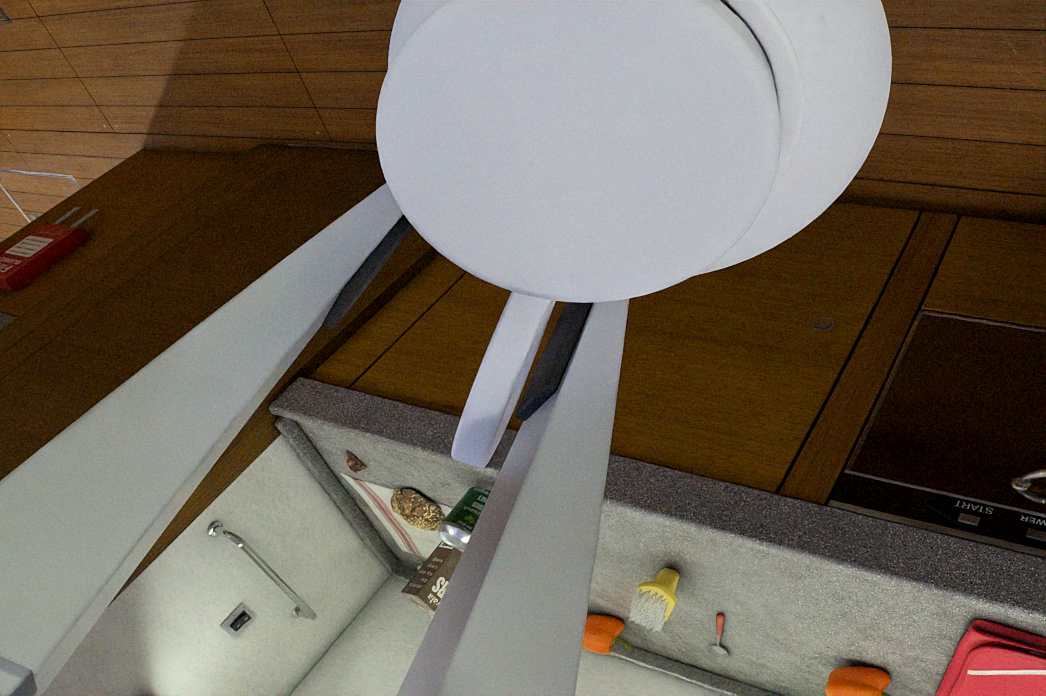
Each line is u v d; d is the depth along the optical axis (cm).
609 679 166.2
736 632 141.6
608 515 129.9
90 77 267.0
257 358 11.1
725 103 9.5
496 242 11.0
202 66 237.0
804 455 122.3
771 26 11.2
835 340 138.3
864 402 127.1
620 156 10.1
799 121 11.8
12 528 8.3
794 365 136.2
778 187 13.3
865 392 128.6
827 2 12.1
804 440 125.0
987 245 147.5
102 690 139.1
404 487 159.4
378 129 10.6
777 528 112.5
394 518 174.9
